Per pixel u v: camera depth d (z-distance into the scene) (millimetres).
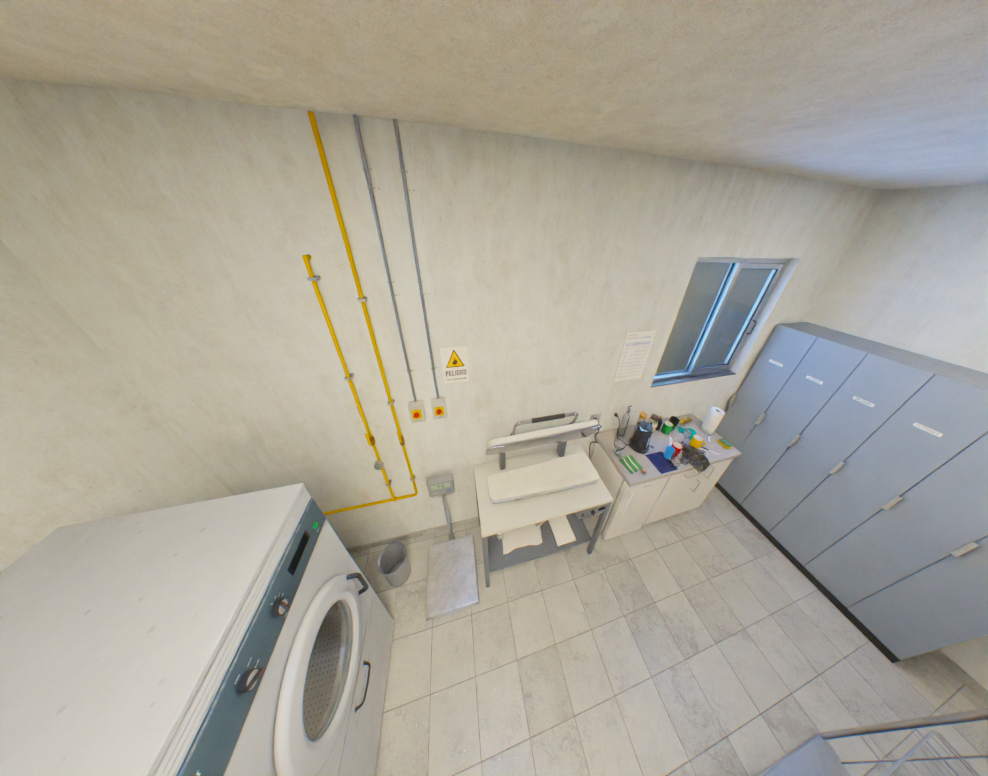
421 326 1386
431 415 1707
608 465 2138
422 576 2087
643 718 1497
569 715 1502
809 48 496
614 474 2060
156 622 618
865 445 1739
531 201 1221
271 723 721
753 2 405
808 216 1710
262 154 906
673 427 2334
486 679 1616
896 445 1607
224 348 1182
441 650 1722
